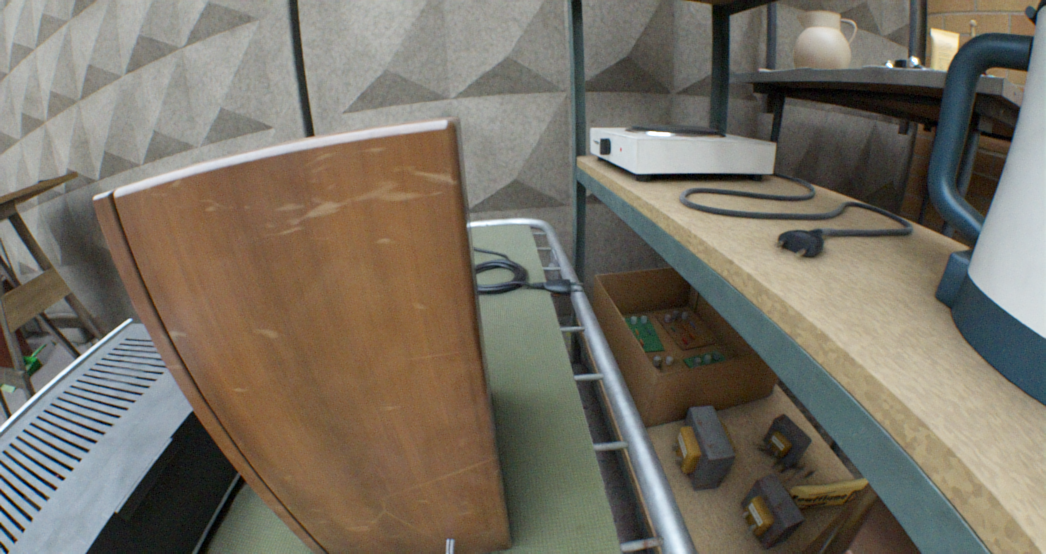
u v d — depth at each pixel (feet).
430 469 0.453
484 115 2.741
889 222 0.953
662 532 0.618
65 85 1.994
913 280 0.574
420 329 0.355
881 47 2.467
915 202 2.923
